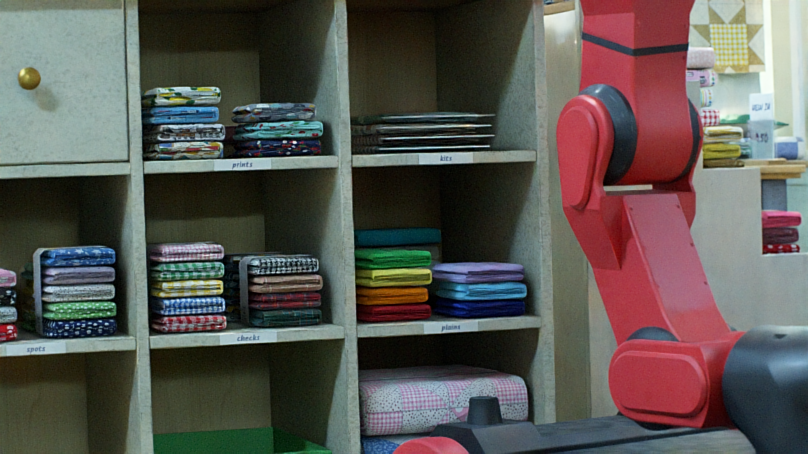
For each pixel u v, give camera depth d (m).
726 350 2.807
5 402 3.520
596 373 3.546
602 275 3.008
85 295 3.128
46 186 3.526
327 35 3.219
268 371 3.639
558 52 3.611
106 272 3.139
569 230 3.601
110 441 3.359
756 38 7.618
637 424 3.138
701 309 2.941
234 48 3.604
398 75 3.684
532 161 3.272
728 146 3.641
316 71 3.284
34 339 3.134
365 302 3.237
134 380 3.145
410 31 3.687
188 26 3.582
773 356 2.716
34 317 3.270
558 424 3.174
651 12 2.937
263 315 3.204
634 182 2.991
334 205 3.223
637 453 2.987
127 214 3.140
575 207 2.977
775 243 3.677
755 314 3.622
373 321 3.244
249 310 3.284
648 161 2.957
